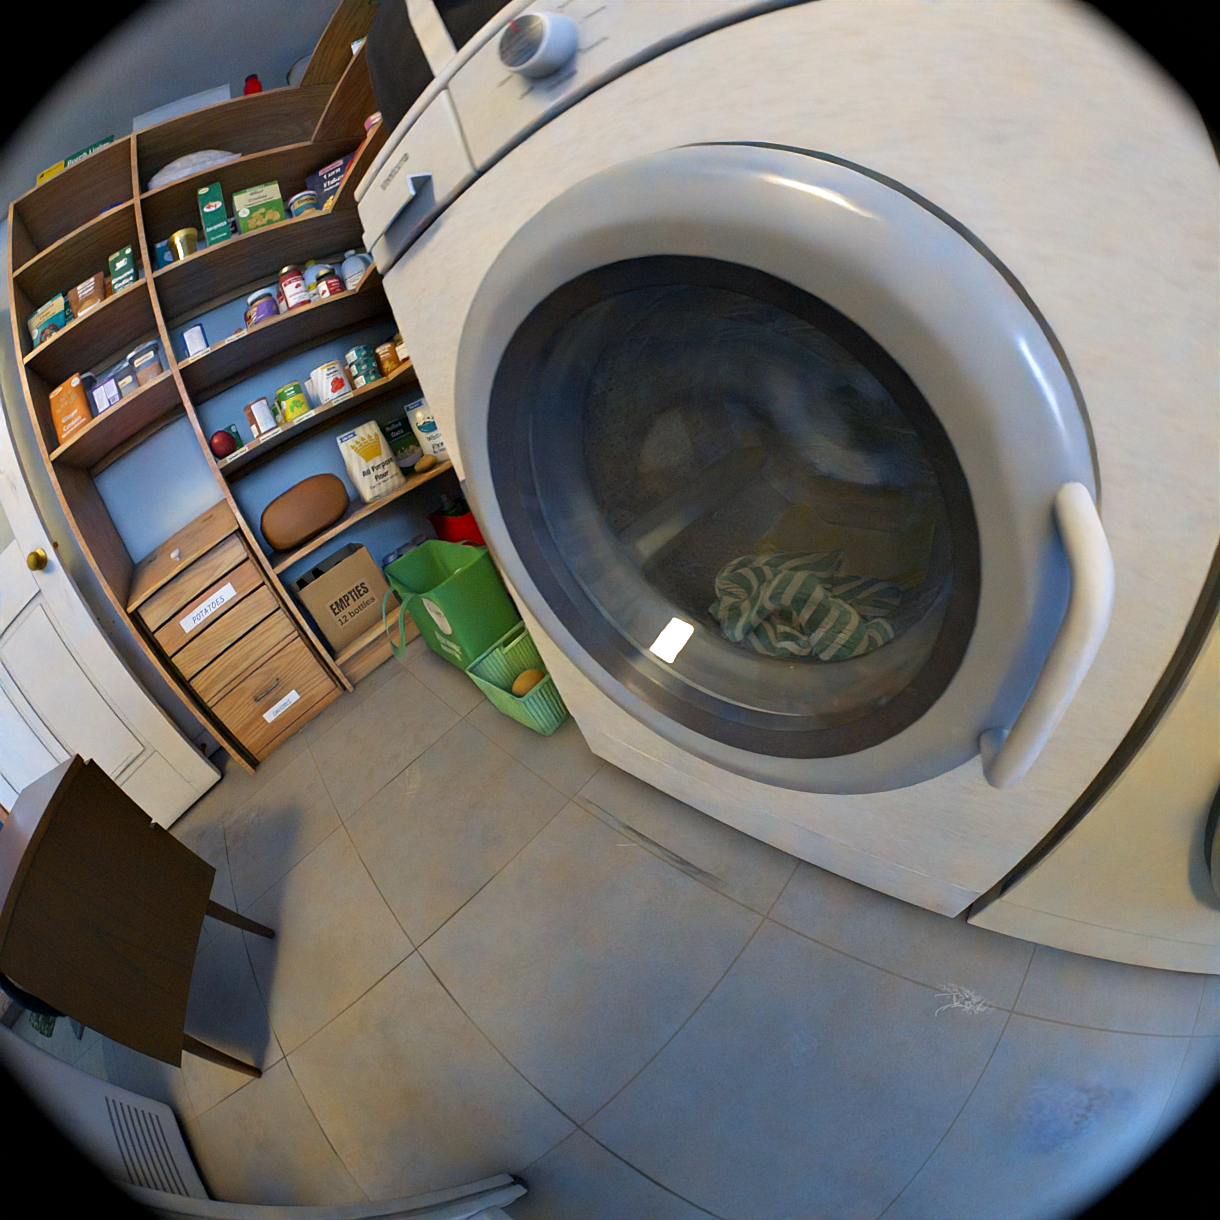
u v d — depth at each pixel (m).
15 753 0.390
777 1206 0.131
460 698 1.087
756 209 0.123
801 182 0.107
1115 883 0.170
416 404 1.334
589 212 0.164
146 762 0.808
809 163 0.106
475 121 0.180
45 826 0.188
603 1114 0.298
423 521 1.722
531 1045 0.397
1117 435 0.100
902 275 0.108
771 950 0.450
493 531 0.432
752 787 0.495
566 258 0.193
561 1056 0.379
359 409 1.382
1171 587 0.101
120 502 0.805
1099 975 0.182
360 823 0.803
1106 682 0.151
